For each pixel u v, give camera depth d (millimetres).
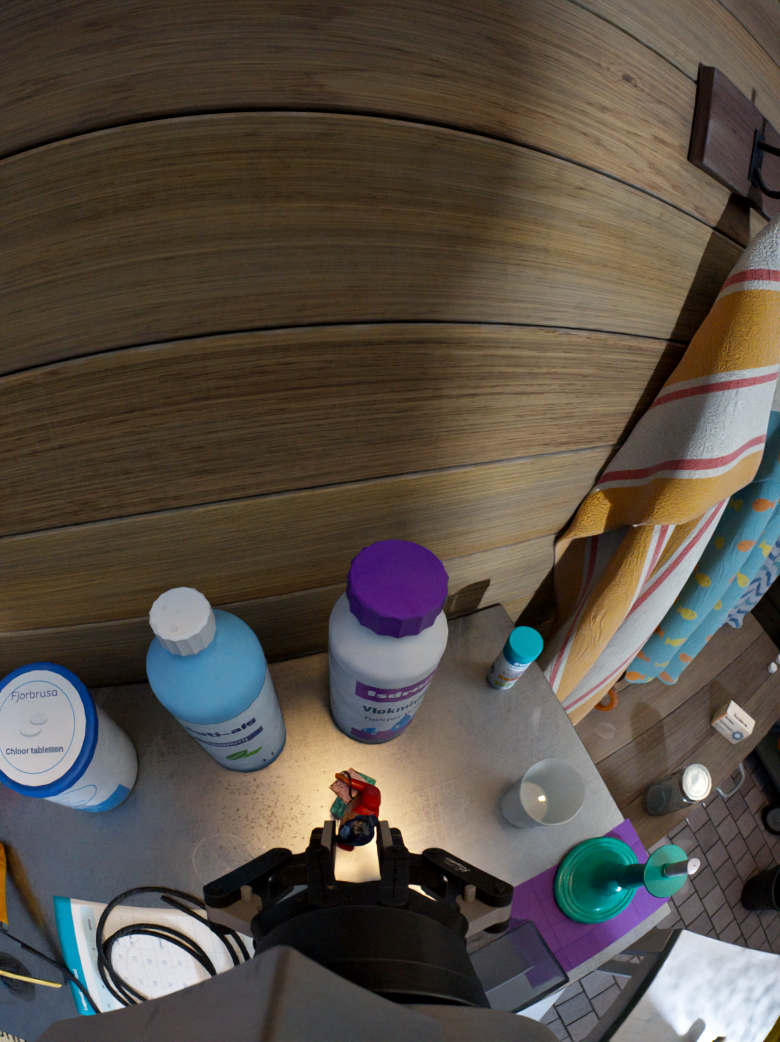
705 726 669
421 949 71
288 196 182
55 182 130
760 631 857
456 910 111
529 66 153
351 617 287
